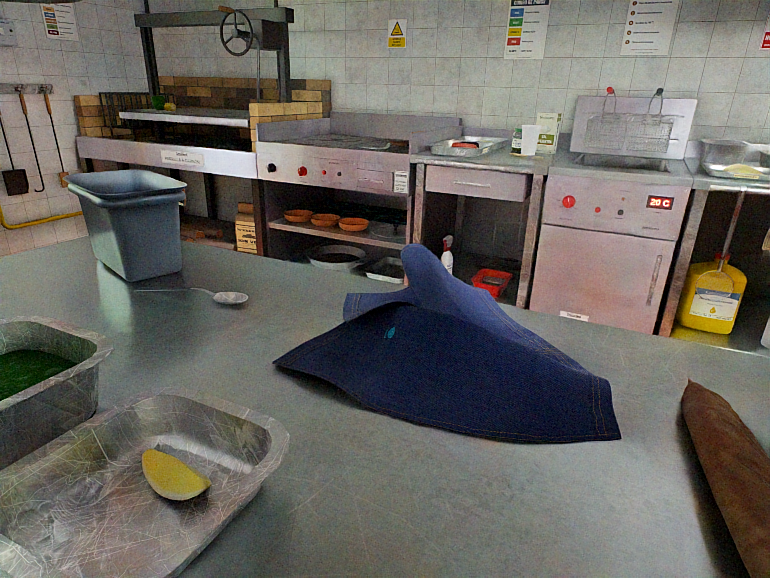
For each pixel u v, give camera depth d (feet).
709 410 1.434
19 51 9.824
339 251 10.580
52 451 1.167
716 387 1.736
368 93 10.246
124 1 11.537
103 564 1.041
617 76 8.242
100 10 11.085
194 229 11.645
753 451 1.269
